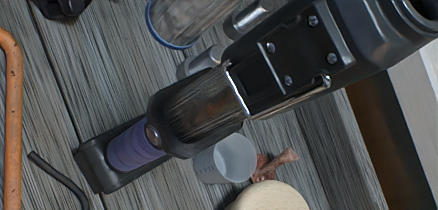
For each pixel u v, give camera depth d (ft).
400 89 1.667
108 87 1.554
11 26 1.434
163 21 1.583
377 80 1.834
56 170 1.402
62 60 1.494
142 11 1.665
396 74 1.662
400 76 1.652
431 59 1.570
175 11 1.512
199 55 1.583
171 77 1.677
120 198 1.511
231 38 1.828
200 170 1.606
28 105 1.420
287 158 1.666
